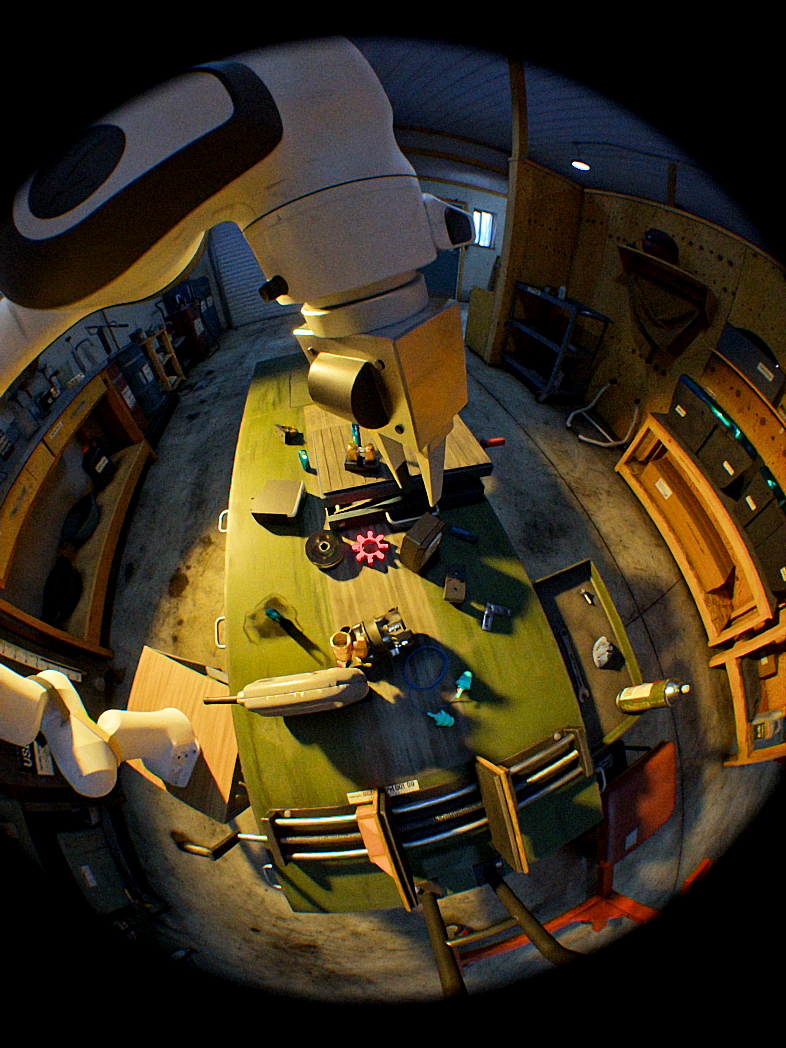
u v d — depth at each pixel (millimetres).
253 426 927
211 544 1285
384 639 448
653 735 581
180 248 56
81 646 710
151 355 1845
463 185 2139
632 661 439
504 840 188
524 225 1140
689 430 857
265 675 474
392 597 567
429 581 584
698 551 906
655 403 1263
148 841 354
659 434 1065
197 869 334
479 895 310
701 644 750
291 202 54
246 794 483
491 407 1897
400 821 300
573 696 409
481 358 2451
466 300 4177
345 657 409
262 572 605
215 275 2861
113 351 1543
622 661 464
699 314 529
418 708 433
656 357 1092
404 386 126
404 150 1619
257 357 2645
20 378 573
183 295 2333
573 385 1892
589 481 1467
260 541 652
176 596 1119
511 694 435
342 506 700
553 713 397
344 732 414
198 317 2521
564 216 978
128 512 1436
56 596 824
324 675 323
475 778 342
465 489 675
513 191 896
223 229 2228
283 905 289
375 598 566
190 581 1167
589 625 535
